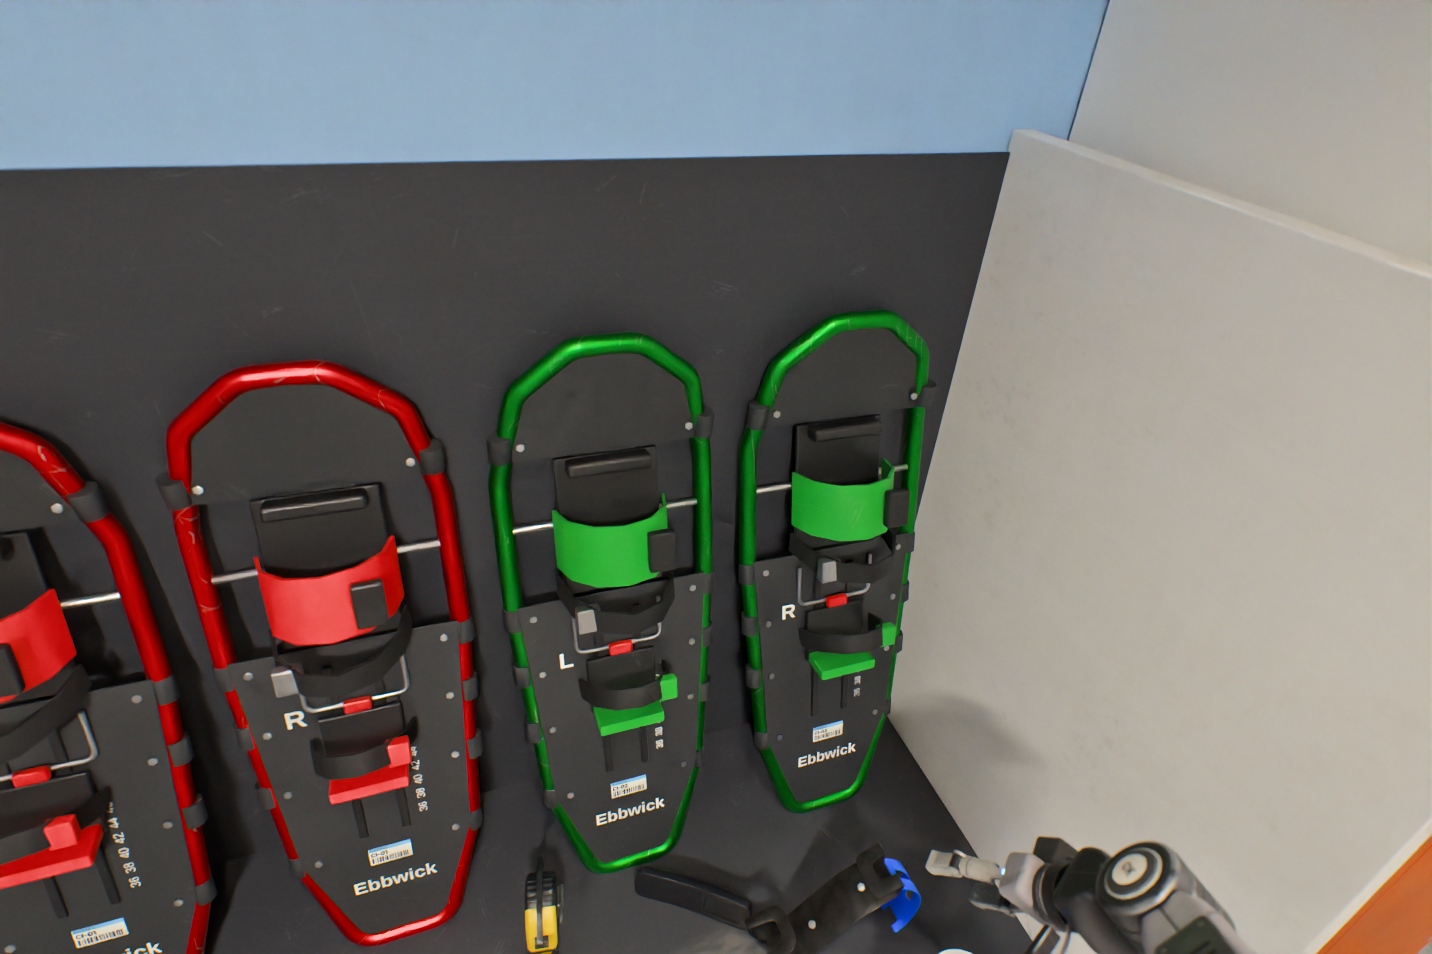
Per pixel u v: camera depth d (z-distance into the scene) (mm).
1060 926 560
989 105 740
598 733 864
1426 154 514
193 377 618
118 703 681
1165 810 698
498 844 948
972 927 905
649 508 794
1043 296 749
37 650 611
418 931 859
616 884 919
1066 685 793
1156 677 687
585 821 896
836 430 816
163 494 624
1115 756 744
